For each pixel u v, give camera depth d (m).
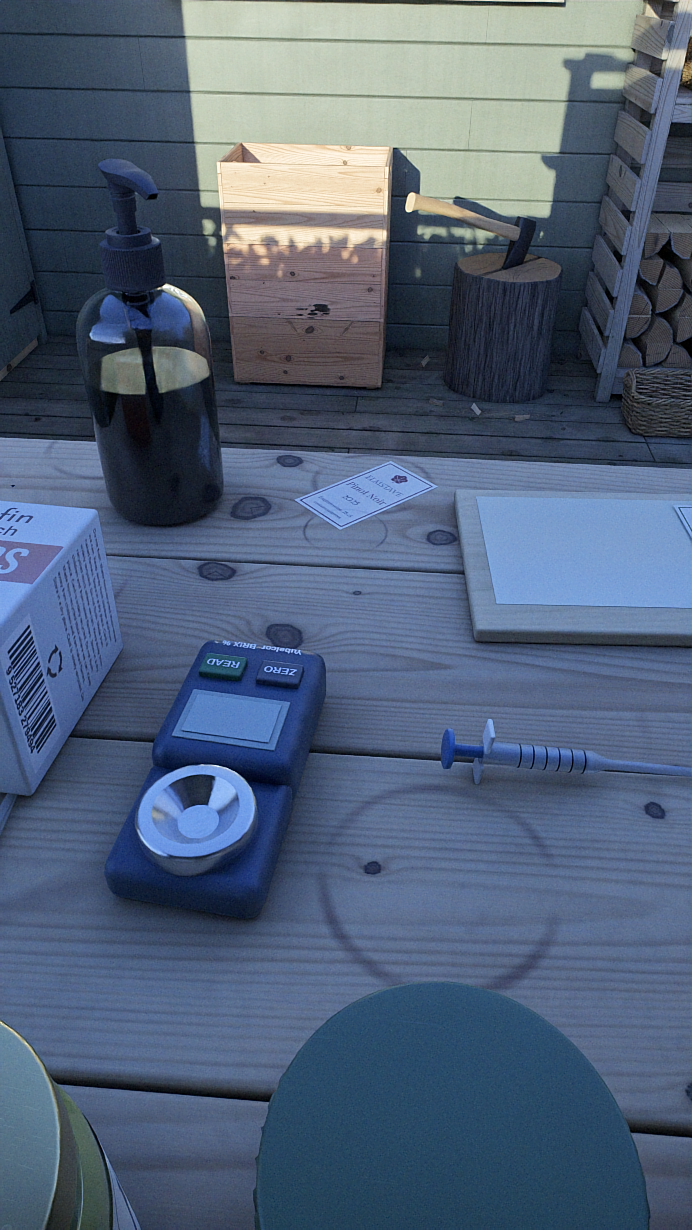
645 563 0.432
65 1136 0.140
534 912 0.281
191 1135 0.226
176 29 2.498
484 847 0.302
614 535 0.453
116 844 0.279
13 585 0.295
